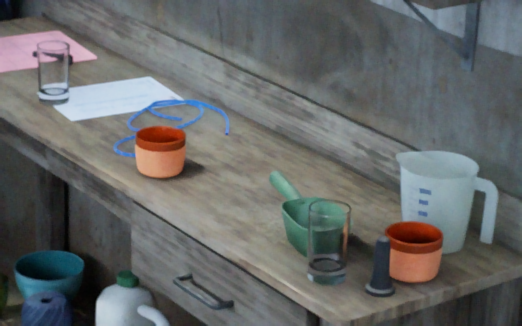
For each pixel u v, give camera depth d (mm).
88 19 3490
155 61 3292
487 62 2504
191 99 3150
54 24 3604
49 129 2965
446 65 2585
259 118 3019
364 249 2504
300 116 2909
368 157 2767
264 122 3008
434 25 2463
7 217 4093
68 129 2969
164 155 2728
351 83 2801
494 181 2546
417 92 2658
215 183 2742
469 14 2508
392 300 2337
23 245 4047
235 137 2957
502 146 2514
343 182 2764
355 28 2761
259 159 2855
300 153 2890
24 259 3685
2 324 3591
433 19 2592
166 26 3271
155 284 2717
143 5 3329
